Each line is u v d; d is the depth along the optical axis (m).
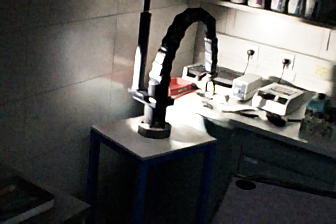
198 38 3.577
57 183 2.818
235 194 1.781
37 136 2.598
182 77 3.290
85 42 2.700
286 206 1.743
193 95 3.144
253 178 1.889
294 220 1.667
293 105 3.040
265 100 3.014
